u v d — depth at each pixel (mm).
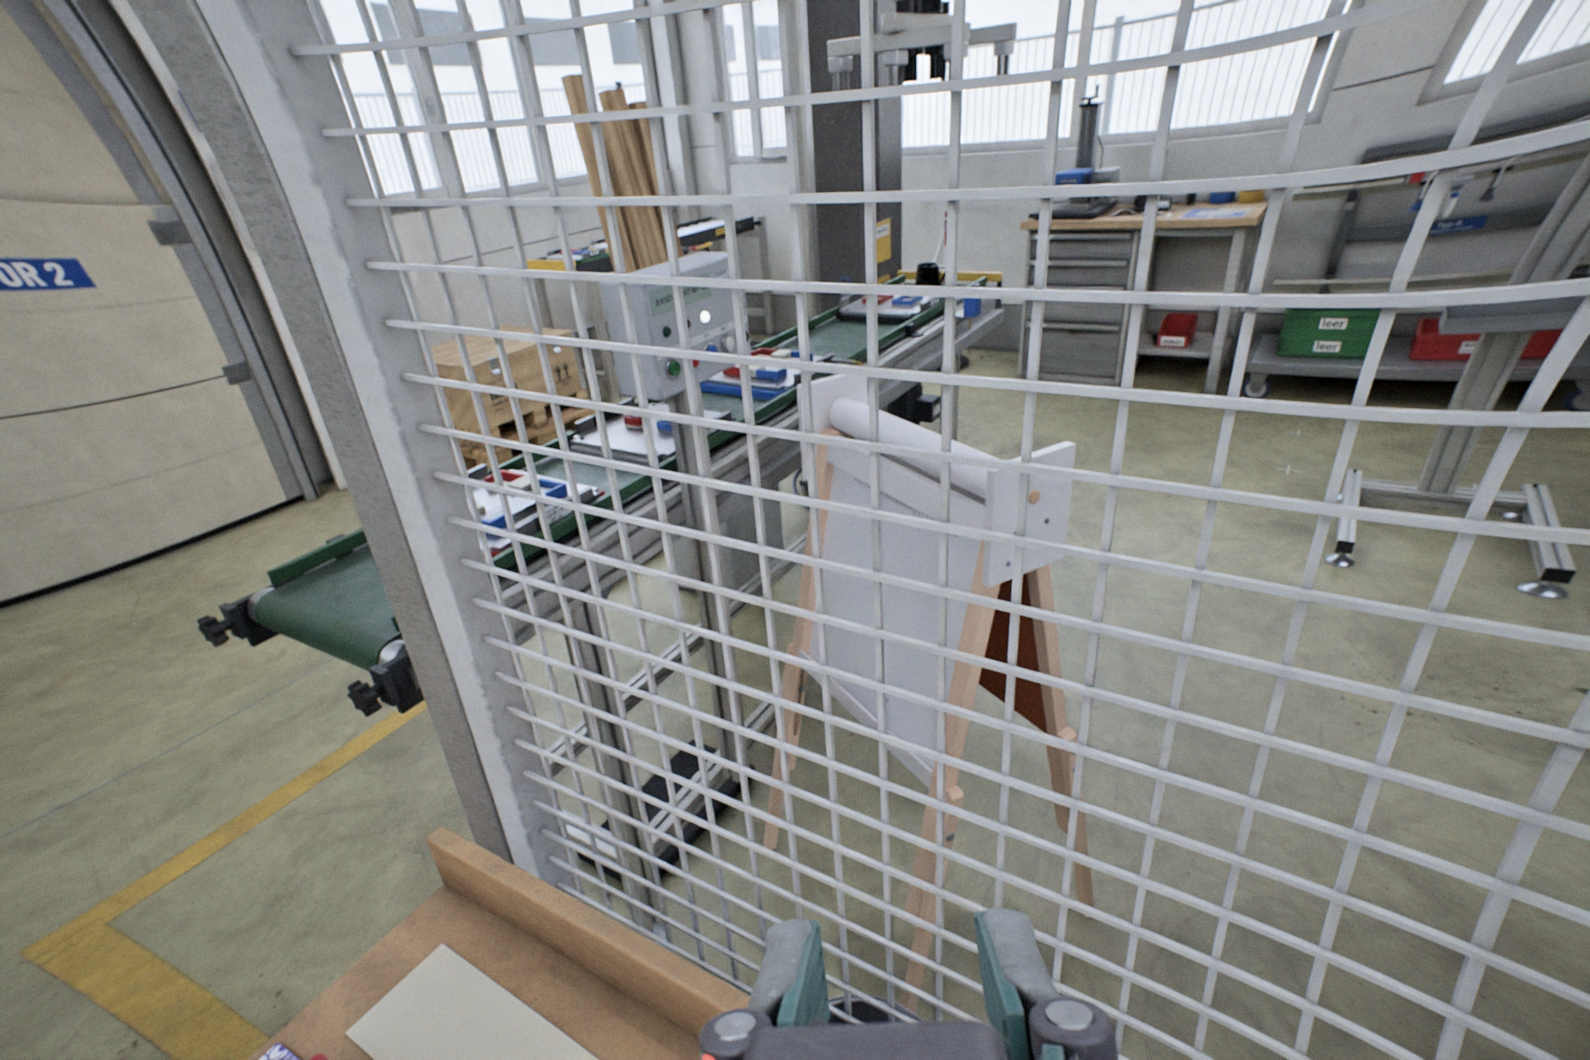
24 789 2449
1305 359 4190
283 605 1263
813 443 460
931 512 1328
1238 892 1805
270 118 547
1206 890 1812
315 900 1979
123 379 3477
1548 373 292
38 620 3279
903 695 501
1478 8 3978
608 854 1684
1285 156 297
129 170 3454
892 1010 663
